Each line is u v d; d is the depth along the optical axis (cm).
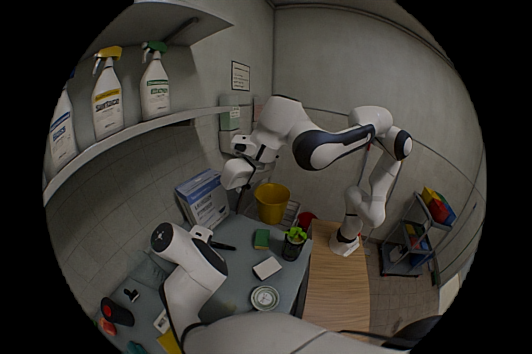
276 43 84.7
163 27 12.3
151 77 19.5
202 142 63.3
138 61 18.5
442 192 60.6
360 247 67.0
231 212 72.2
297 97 108.6
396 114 71.3
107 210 24.4
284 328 5.7
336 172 127.0
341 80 82.9
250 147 33.4
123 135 14.5
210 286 19.4
